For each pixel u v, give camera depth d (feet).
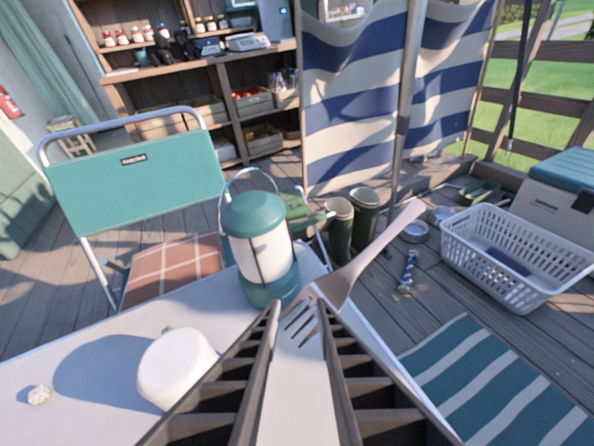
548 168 3.744
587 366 2.898
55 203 7.657
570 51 4.391
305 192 4.489
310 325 1.253
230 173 7.820
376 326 3.549
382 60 4.048
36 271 5.330
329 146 4.537
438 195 5.707
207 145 2.718
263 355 0.307
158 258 2.609
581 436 2.454
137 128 6.352
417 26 2.486
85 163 2.442
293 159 8.056
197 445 0.208
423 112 4.837
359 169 4.884
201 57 6.730
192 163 2.702
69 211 2.461
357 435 0.189
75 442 0.994
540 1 4.297
